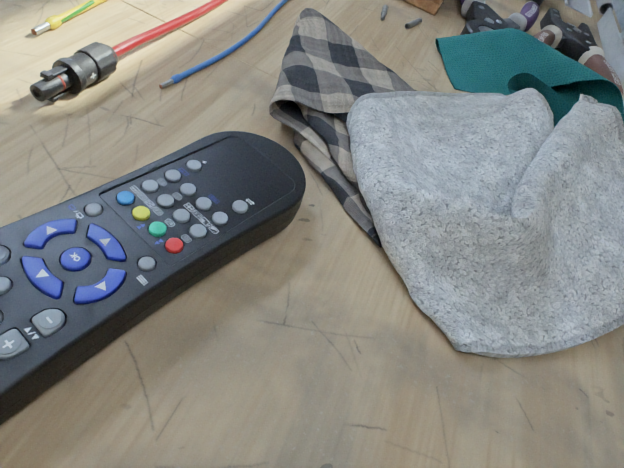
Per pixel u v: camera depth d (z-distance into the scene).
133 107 0.252
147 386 0.161
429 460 0.173
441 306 0.212
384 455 0.170
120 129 0.238
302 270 0.214
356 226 0.243
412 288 0.216
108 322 0.150
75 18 0.290
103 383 0.157
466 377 0.202
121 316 0.154
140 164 0.227
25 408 0.146
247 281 0.201
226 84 0.292
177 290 0.176
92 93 0.250
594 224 0.254
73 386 0.154
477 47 0.406
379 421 0.178
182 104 0.266
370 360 0.194
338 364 0.188
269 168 0.220
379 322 0.208
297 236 0.227
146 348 0.169
